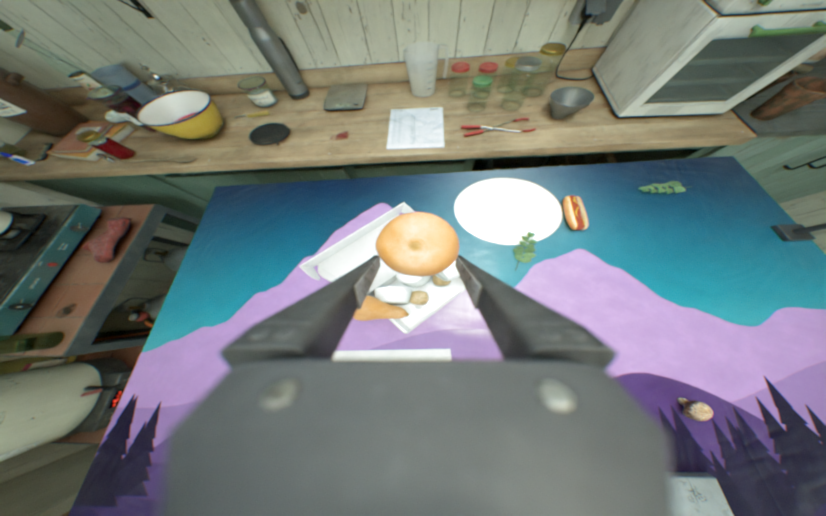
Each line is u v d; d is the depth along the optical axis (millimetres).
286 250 576
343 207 625
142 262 1216
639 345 433
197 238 611
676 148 728
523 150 676
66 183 863
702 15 471
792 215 1106
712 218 539
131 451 410
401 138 722
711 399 390
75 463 888
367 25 700
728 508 324
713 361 414
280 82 859
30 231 724
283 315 72
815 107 667
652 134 661
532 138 685
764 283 467
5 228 687
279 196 658
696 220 540
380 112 789
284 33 717
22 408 621
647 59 591
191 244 603
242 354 58
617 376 413
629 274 493
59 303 702
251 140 740
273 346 57
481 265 524
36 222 737
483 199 607
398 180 656
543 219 568
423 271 139
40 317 688
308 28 705
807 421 369
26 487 772
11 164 793
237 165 730
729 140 646
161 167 736
